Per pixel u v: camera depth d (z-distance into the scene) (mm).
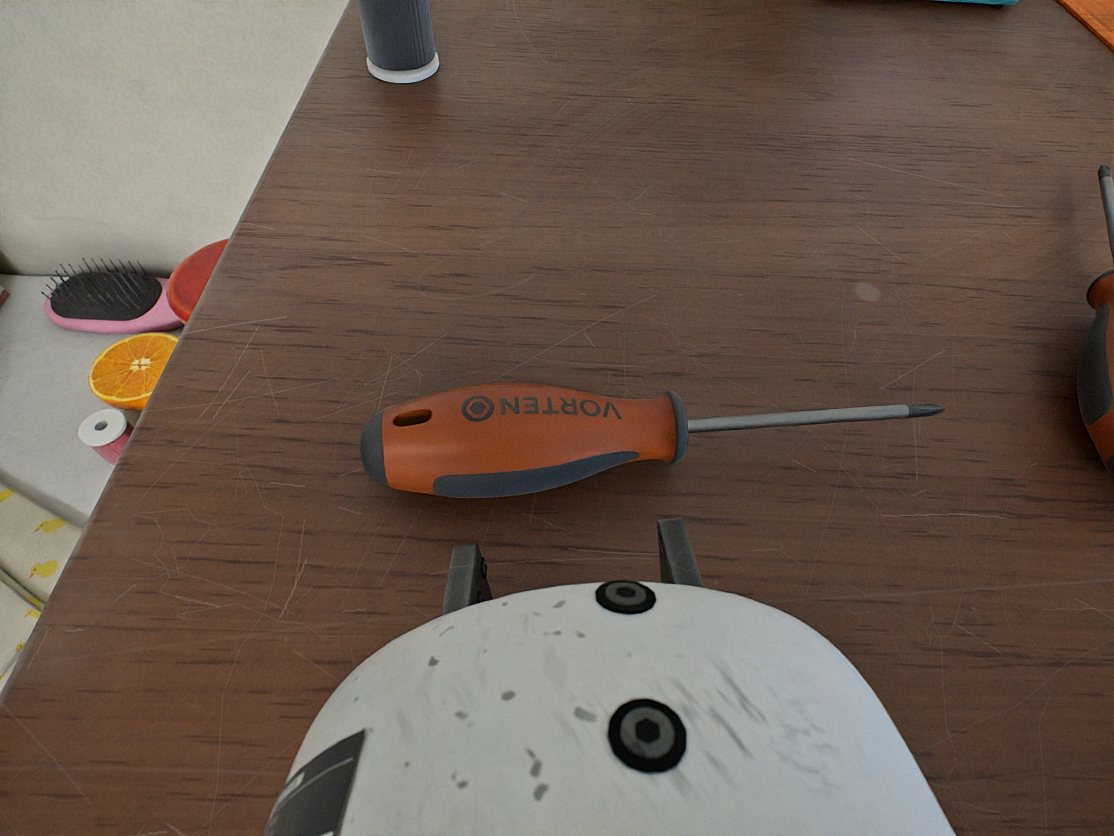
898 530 152
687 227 215
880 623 139
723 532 150
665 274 201
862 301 197
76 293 540
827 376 179
